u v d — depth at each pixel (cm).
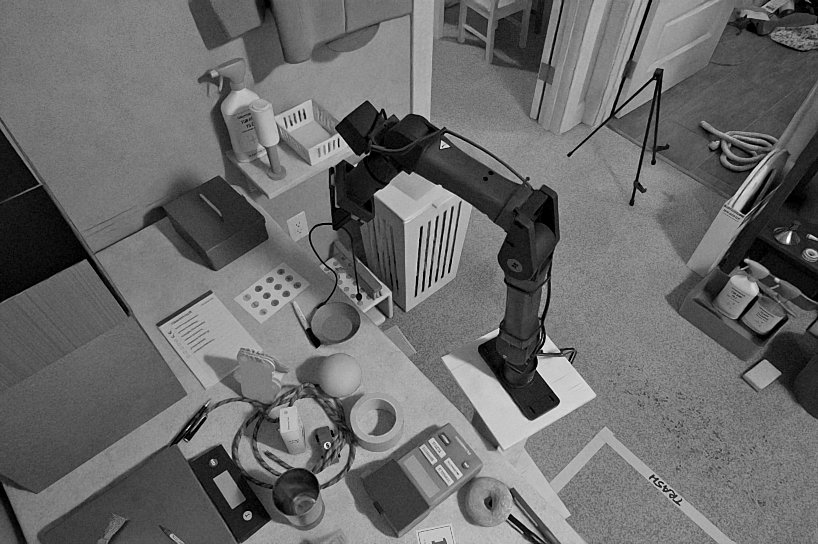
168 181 148.8
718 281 218.4
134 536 98.5
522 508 103.5
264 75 148.2
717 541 169.4
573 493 178.0
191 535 98.5
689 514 174.0
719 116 290.5
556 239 87.7
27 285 124.0
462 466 104.9
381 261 207.7
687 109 294.0
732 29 340.2
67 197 133.1
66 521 100.0
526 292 91.2
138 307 131.3
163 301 132.3
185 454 110.6
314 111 160.1
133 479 104.3
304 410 116.0
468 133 282.8
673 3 247.8
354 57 164.7
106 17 115.0
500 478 107.7
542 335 105.4
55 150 124.6
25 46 108.7
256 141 148.6
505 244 84.1
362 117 91.1
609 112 286.5
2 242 114.4
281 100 156.9
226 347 124.2
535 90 275.8
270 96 153.6
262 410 113.4
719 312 209.3
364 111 91.5
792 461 183.9
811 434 189.3
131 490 103.1
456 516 103.6
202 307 130.5
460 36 328.4
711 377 202.0
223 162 156.8
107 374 98.8
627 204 253.2
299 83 157.4
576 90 264.3
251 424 114.2
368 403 112.9
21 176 109.4
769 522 172.7
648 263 233.1
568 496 177.4
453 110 293.9
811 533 170.8
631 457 184.6
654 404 195.8
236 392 118.4
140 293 133.7
